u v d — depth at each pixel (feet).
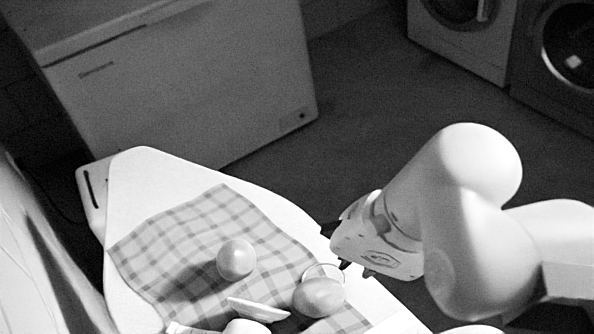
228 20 6.435
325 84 8.994
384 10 10.335
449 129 1.434
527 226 1.336
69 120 6.639
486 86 8.459
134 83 6.237
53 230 6.042
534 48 7.134
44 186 8.134
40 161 8.370
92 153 6.539
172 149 7.078
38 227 4.989
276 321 2.956
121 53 5.944
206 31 6.359
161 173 3.870
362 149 7.844
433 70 8.896
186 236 3.442
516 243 1.297
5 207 3.938
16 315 2.401
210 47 6.512
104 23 5.672
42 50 5.469
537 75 7.524
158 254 3.370
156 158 3.985
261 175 7.735
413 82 8.747
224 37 6.539
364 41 9.709
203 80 6.728
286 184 7.555
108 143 6.503
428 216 1.400
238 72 6.948
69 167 8.359
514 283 1.274
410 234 1.626
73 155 8.542
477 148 1.404
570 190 6.882
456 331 1.771
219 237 3.399
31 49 5.492
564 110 7.478
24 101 7.705
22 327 2.370
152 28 5.974
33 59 5.754
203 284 3.176
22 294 2.758
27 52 5.977
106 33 5.712
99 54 5.815
